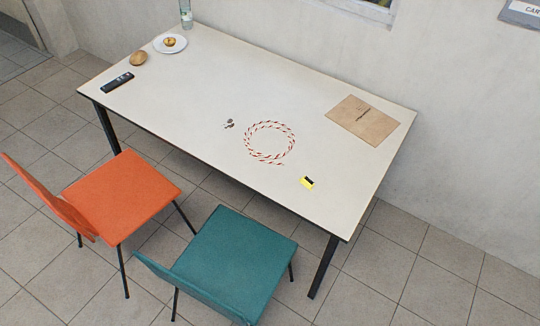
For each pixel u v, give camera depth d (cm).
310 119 163.4
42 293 181.9
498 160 166.3
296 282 191.6
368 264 199.8
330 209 133.8
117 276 189.1
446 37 144.0
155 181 172.3
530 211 174.5
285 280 192.0
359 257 202.2
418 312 184.5
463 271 199.7
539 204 169.5
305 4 168.7
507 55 136.3
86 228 146.3
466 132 166.0
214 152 148.5
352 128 160.4
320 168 145.8
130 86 172.1
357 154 151.4
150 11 231.8
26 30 296.9
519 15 124.5
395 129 161.9
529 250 190.0
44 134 248.9
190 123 158.3
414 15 145.3
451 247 208.6
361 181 142.6
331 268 197.4
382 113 167.6
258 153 146.7
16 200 215.0
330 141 155.4
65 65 297.5
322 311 182.7
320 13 167.5
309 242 206.6
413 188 206.6
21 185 221.8
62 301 179.9
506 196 176.3
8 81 281.7
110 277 188.6
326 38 174.3
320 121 162.9
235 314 101.9
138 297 182.8
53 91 276.9
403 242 209.3
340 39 170.6
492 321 183.4
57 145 243.2
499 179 172.4
